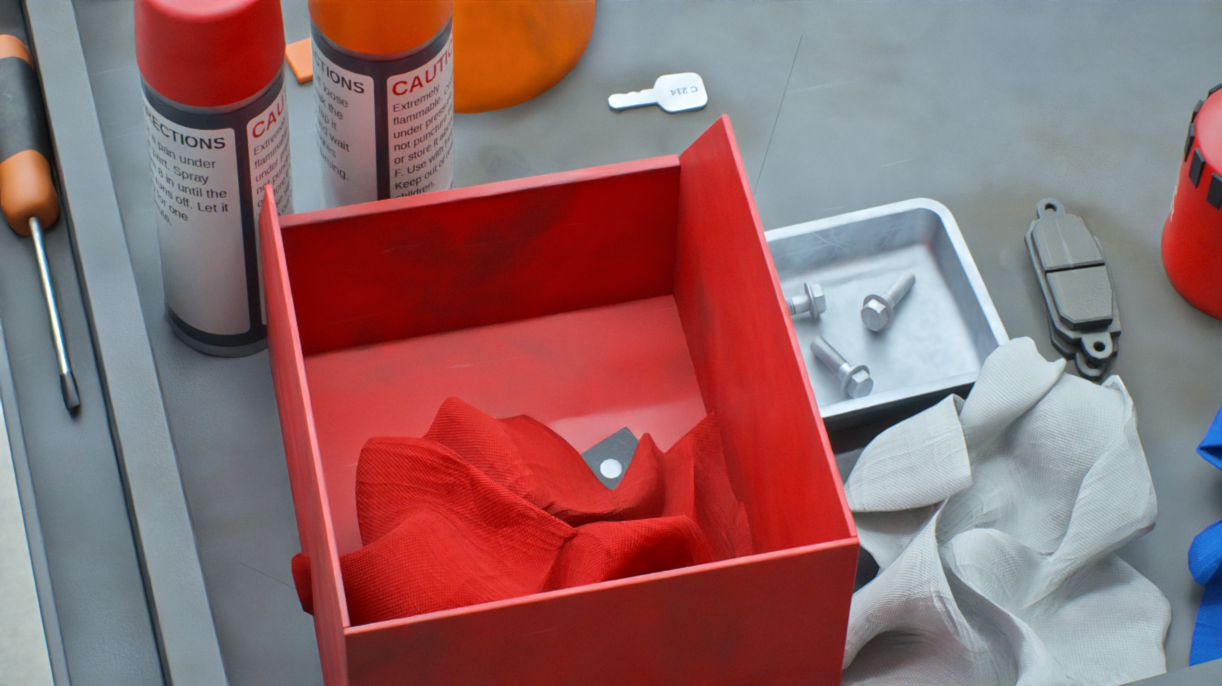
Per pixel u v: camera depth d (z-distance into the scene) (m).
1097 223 1.435
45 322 1.358
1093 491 1.280
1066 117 1.479
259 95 1.261
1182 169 1.383
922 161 1.457
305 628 1.275
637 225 1.352
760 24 1.512
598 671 1.118
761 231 1.191
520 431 1.311
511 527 1.244
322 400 1.347
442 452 1.260
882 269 1.409
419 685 1.098
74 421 1.324
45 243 1.388
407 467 1.265
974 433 1.309
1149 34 1.518
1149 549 1.316
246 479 1.324
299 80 1.473
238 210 1.300
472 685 1.106
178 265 1.332
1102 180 1.453
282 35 1.264
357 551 1.233
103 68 1.478
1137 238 1.430
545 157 1.450
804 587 1.110
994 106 1.482
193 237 1.312
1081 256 1.395
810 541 1.169
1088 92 1.490
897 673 1.262
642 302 1.389
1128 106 1.485
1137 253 1.424
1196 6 1.532
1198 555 1.291
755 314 1.215
